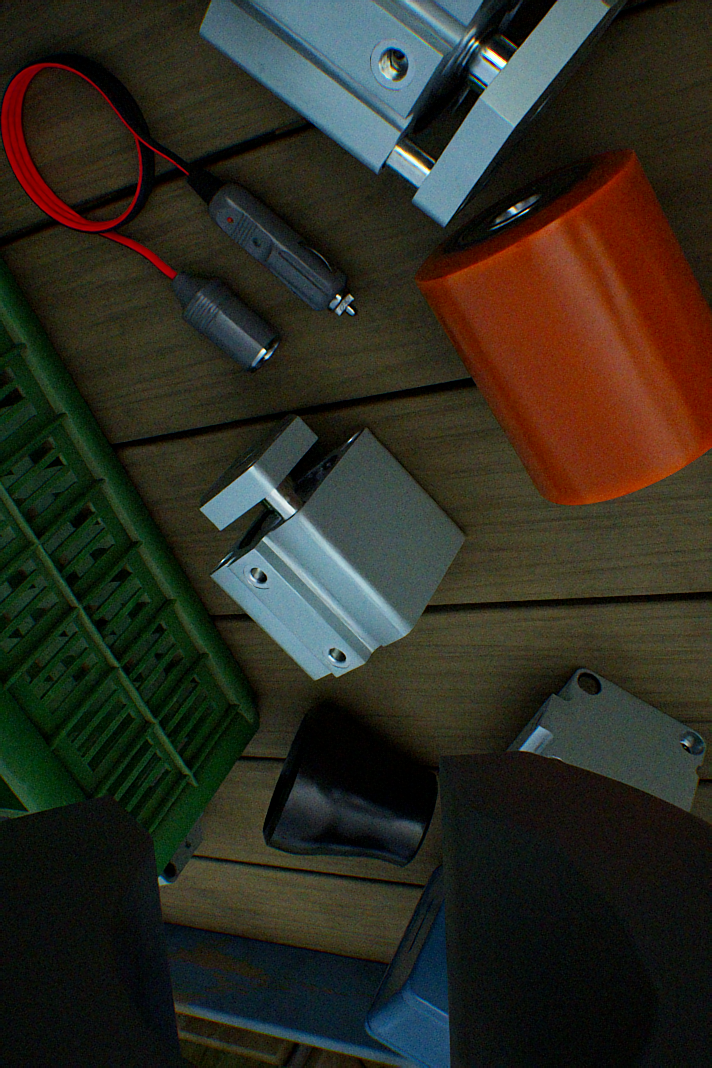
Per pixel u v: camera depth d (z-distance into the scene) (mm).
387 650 586
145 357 526
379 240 428
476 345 344
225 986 867
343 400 490
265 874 817
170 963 913
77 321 531
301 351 482
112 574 561
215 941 915
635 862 91
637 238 321
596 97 356
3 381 585
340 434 503
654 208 330
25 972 79
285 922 855
